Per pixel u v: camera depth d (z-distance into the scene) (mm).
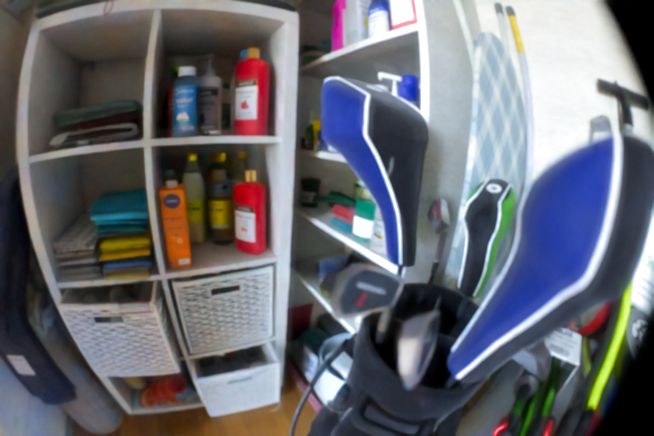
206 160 924
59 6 234
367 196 1009
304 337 1082
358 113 260
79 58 509
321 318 1210
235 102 603
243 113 599
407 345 129
